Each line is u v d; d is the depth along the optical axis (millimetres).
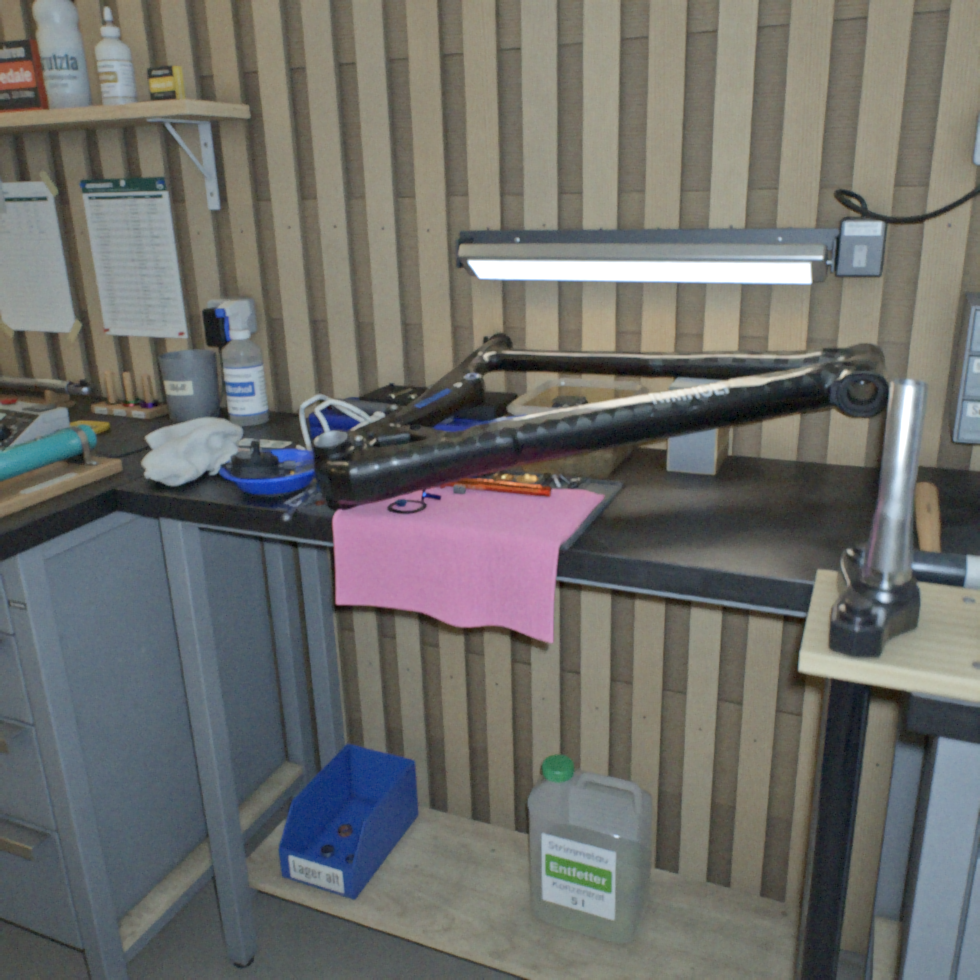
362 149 1520
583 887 1429
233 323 1593
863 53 1196
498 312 1493
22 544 1180
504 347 1466
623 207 1376
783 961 1402
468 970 1608
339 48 1478
